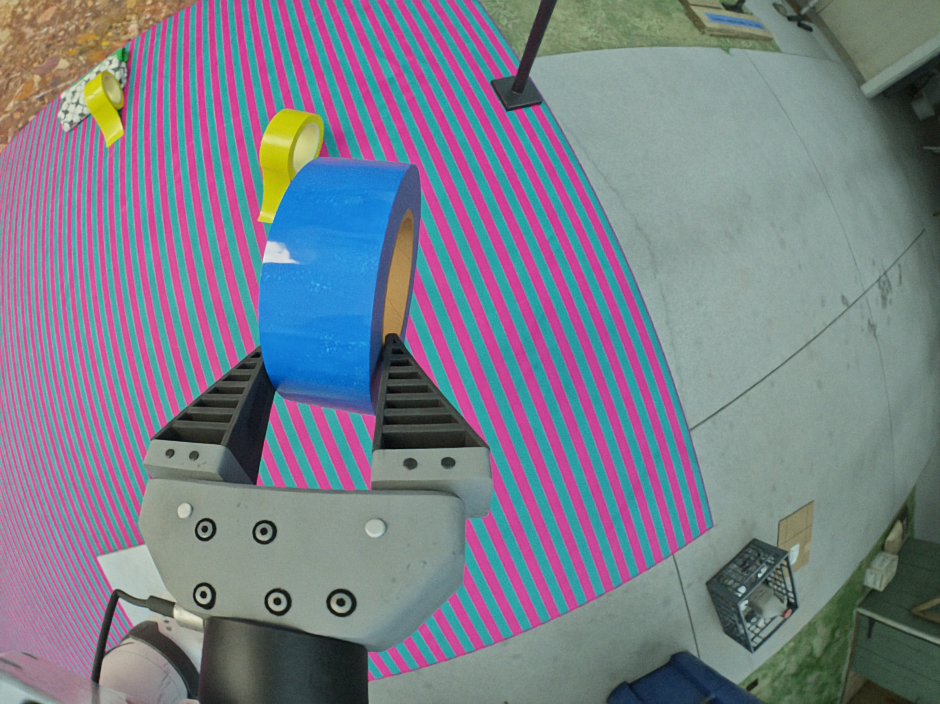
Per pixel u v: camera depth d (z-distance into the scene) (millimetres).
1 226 429
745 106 1592
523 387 525
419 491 120
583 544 516
